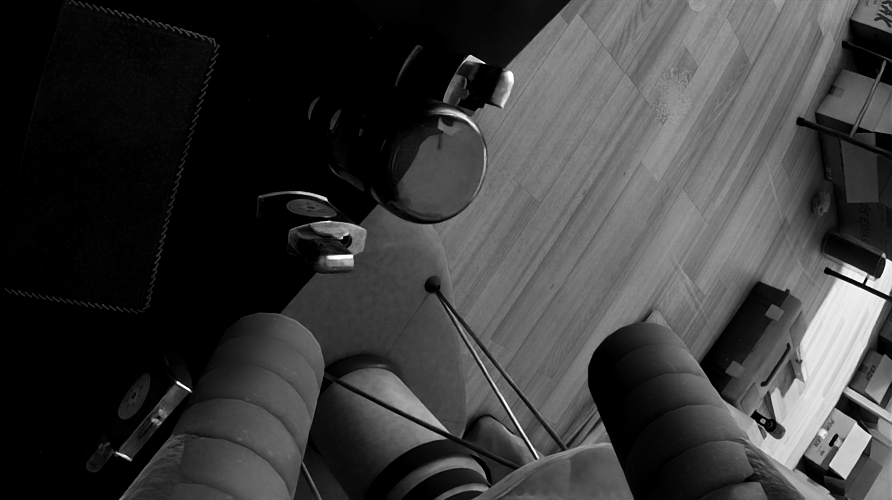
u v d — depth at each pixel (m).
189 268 0.262
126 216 0.230
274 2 0.239
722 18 1.350
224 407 0.057
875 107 1.616
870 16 1.680
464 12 0.287
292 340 0.071
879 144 1.873
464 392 1.072
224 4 0.229
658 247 1.511
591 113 1.229
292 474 0.058
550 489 0.548
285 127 0.263
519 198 1.208
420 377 0.990
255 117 0.254
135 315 0.255
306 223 0.236
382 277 0.882
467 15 0.289
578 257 1.361
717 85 1.422
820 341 2.487
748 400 1.766
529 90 1.126
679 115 1.380
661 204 1.457
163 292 0.259
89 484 0.267
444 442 0.741
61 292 0.225
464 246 1.178
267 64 0.248
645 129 1.333
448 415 1.057
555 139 1.203
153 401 0.241
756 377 1.739
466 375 1.308
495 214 1.190
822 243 2.115
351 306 0.872
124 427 0.241
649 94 1.301
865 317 2.848
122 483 0.278
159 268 0.254
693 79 1.365
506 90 0.230
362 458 0.751
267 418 0.058
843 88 1.737
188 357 0.276
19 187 0.202
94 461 0.256
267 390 0.061
